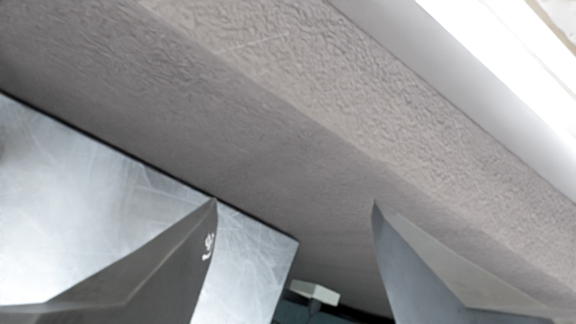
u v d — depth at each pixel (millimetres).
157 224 336
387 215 111
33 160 299
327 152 186
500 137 219
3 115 295
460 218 199
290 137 186
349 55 178
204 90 174
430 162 192
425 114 197
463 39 167
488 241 214
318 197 256
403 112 189
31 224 291
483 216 206
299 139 184
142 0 133
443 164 197
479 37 173
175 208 347
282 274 388
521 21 195
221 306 351
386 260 109
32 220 292
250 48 151
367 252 353
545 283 244
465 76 186
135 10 137
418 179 186
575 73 216
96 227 312
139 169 337
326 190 237
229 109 183
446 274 80
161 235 98
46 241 294
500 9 187
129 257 87
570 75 212
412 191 190
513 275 253
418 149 190
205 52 145
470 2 174
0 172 287
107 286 76
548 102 194
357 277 513
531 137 209
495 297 73
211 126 211
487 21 179
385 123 181
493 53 176
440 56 180
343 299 903
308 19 169
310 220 322
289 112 163
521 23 195
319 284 790
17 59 229
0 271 277
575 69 216
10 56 229
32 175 297
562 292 248
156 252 89
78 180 312
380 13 170
